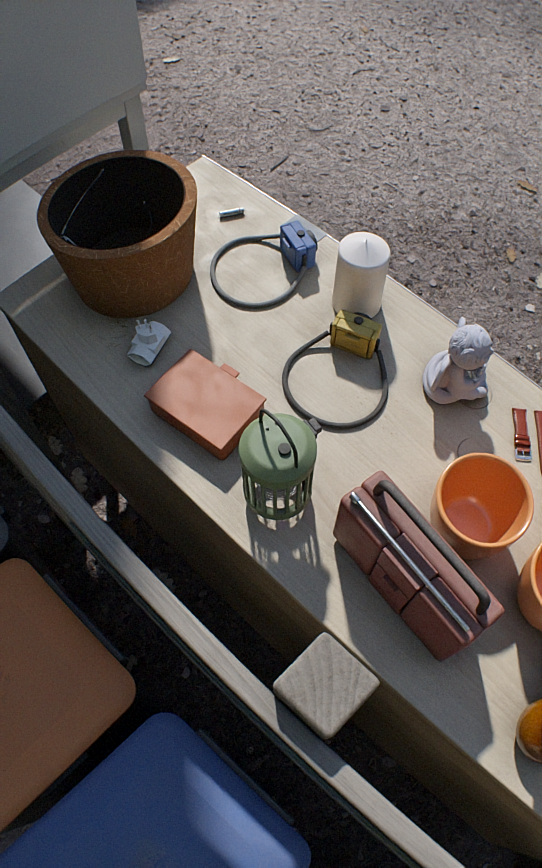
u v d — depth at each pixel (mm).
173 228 843
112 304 928
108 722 807
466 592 648
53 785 820
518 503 753
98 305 942
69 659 831
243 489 801
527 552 796
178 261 905
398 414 890
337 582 780
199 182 1112
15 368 1490
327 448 865
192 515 927
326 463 855
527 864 1113
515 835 856
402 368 925
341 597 771
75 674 821
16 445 585
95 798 749
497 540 777
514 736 690
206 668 503
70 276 897
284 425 714
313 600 770
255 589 961
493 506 803
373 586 778
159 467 851
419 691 718
